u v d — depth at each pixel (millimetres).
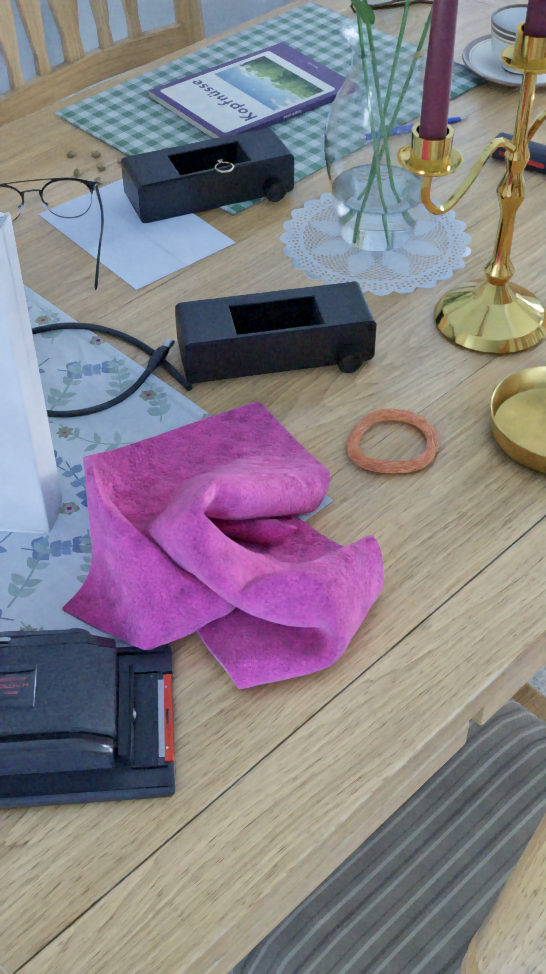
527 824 1065
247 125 1384
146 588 854
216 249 1224
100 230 1248
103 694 803
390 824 1065
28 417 860
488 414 1047
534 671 922
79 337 1122
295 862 751
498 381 1078
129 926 721
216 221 1262
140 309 1154
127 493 970
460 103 1443
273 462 986
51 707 788
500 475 993
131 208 1278
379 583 884
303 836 763
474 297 1118
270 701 835
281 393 1067
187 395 1065
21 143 1376
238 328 1097
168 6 2432
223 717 826
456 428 1034
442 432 1031
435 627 881
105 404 1046
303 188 1308
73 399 1060
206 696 838
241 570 852
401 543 940
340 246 1228
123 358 1100
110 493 959
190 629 860
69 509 965
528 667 904
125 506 961
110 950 711
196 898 733
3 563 924
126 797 777
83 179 1235
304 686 844
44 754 769
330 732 817
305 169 1330
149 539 864
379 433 1030
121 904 731
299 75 1471
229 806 778
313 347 1073
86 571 918
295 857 753
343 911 1008
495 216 1269
